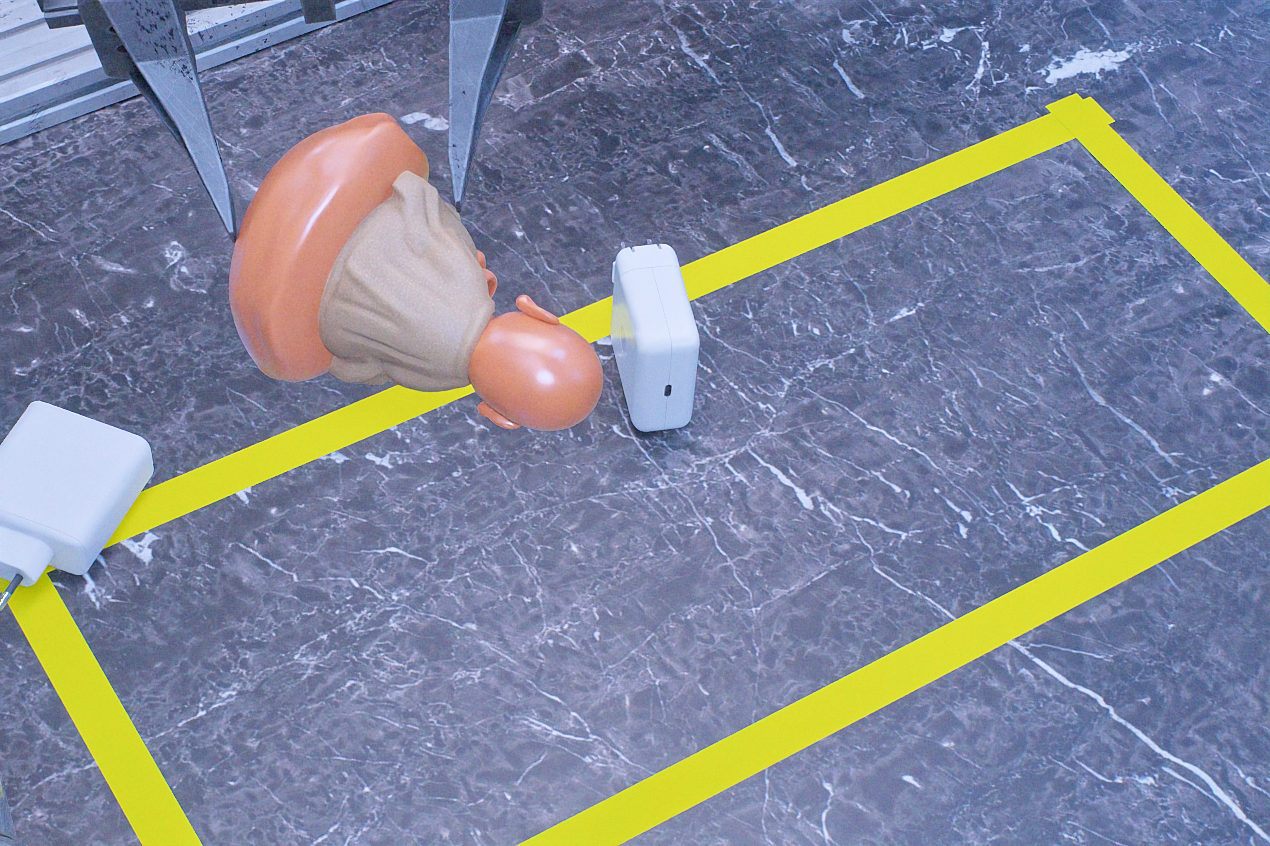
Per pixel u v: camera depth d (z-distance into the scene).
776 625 1.146
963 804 1.092
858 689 1.126
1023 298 1.279
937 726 1.116
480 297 0.784
